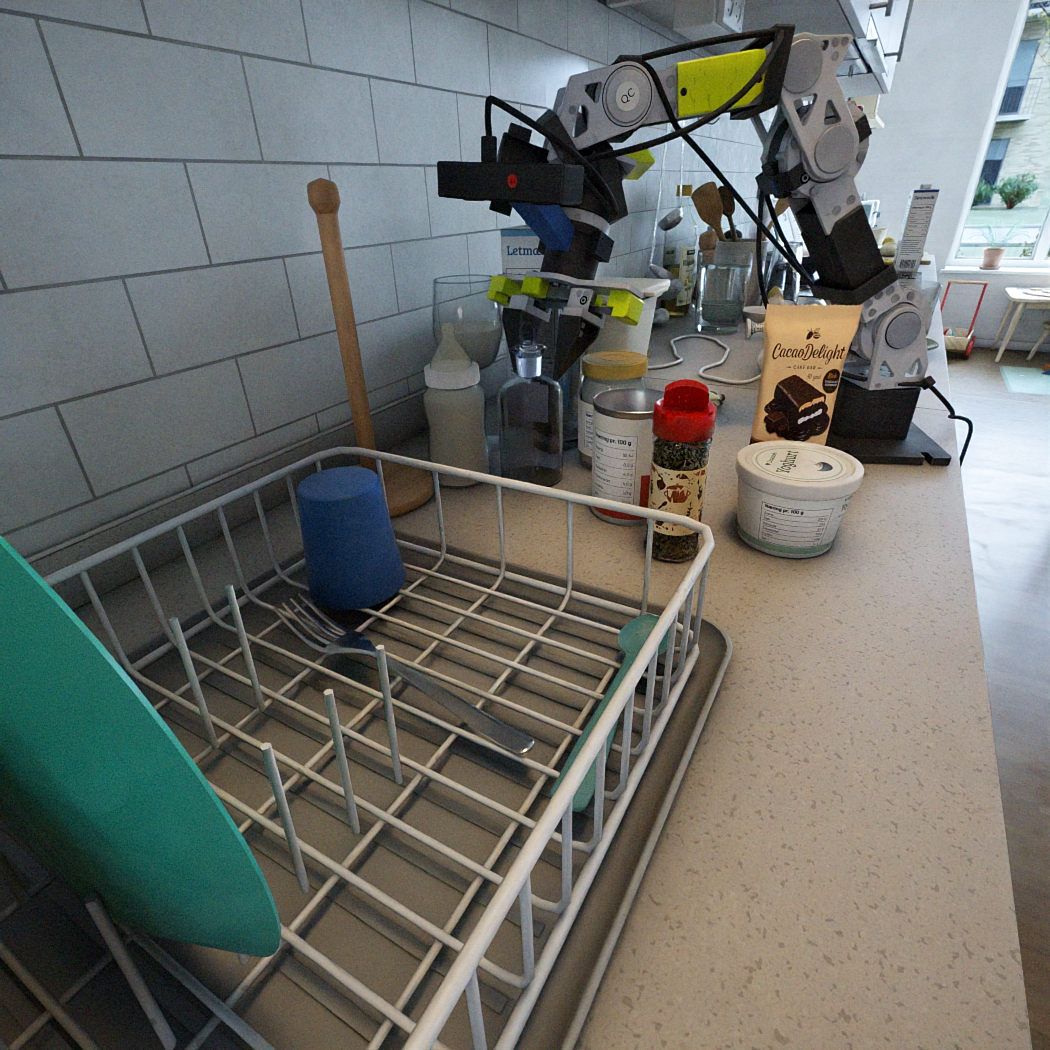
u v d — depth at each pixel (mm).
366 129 610
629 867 266
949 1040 217
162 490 510
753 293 1453
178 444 513
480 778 315
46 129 391
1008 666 1644
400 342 722
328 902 262
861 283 613
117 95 420
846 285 620
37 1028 214
